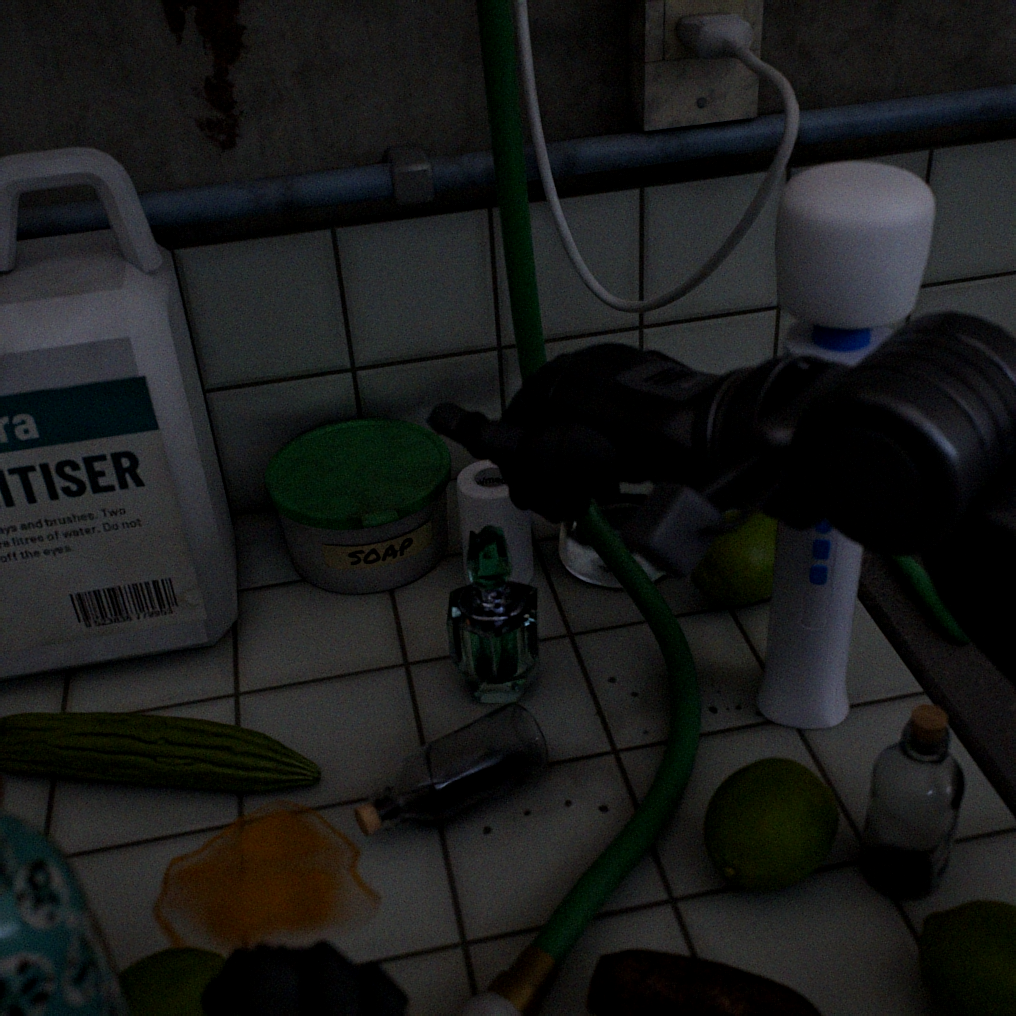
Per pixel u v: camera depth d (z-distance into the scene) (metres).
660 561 0.408
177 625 0.721
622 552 0.720
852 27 0.775
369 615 0.771
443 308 0.815
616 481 0.537
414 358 0.831
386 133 0.755
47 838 0.355
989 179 0.841
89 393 0.630
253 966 0.370
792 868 0.553
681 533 0.407
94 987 0.355
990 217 0.858
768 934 0.563
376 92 0.740
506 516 0.745
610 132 0.782
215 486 0.742
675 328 0.858
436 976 0.556
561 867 0.602
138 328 0.622
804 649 0.638
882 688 0.690
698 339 0.866
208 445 0.741
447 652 0.738
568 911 0.552
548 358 0.851
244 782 0.641
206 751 0.637
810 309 0.525
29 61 0.693
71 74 0.701
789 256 0.520
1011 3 0.787
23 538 0.669
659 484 0.422
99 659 0.723
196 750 0.637
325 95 0.735
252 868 0.612
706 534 0.405
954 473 0.406
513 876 0.599
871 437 0.419
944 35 0.790
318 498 0.767
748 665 0.712
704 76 0.738
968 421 0.412
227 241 0.762
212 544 0.711
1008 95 0.783
